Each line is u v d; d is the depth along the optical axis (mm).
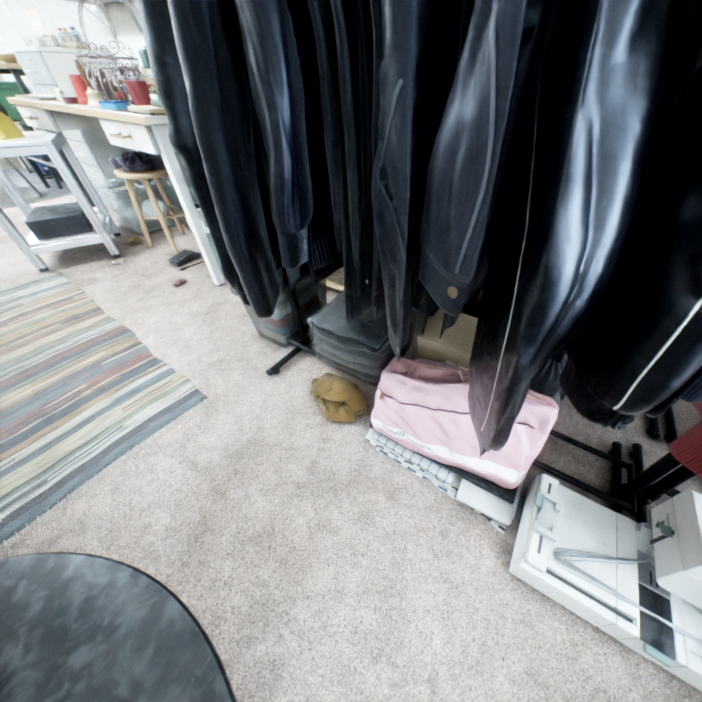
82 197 1537
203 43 336
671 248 230
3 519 719
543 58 304
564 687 563
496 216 387
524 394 341
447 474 838
